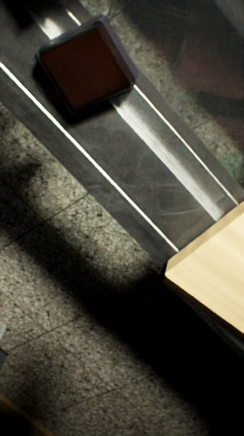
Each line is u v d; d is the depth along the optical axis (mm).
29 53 377
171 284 1773
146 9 1321
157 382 2041
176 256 432
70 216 1697
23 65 383
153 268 1750
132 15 1335
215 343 1882
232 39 1325
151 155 405
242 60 1349
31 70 384
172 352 1940
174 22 1327
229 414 2075
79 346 2005
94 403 2175
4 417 2063
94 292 1848
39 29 367
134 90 386
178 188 416
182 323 1857
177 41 1352
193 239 438
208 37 1333
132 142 401
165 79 1411
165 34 1347
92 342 1982
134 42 1372
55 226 1728
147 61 1393
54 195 1665
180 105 1443
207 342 1885
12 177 1656
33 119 405
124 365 2020
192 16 1312
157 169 410
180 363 1964
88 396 2156
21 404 2267
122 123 395
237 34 1316
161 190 419
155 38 1357
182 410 2107
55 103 395
